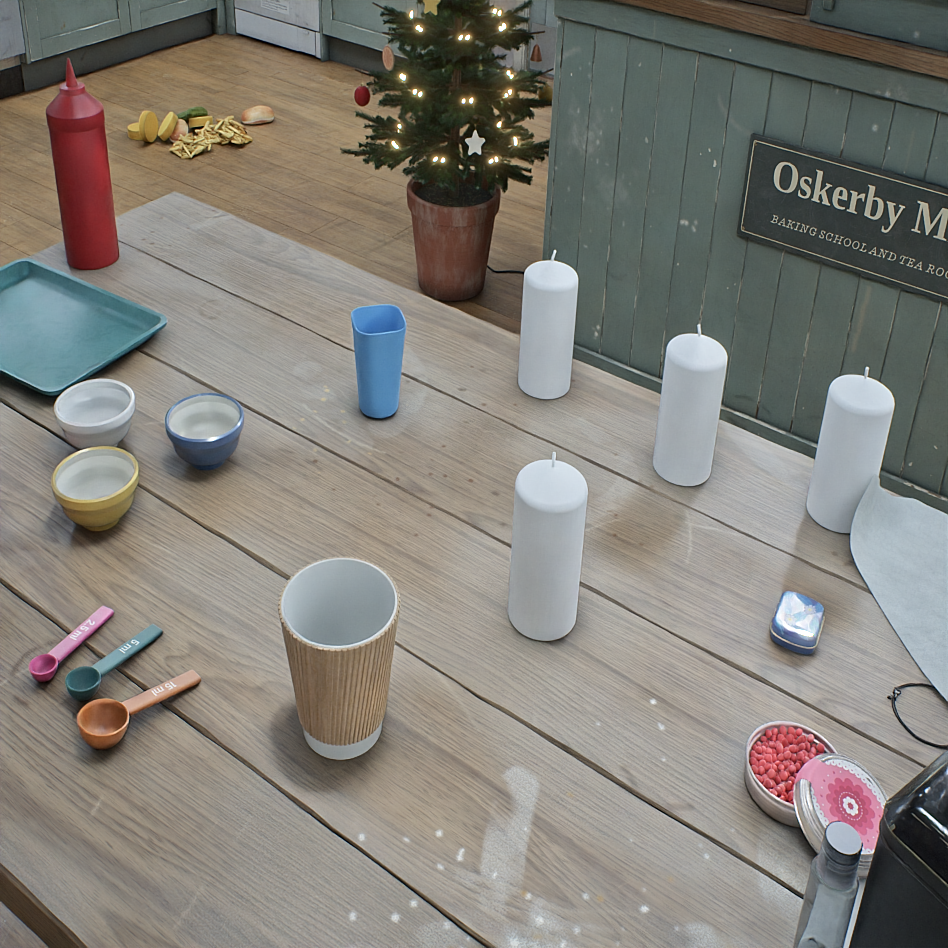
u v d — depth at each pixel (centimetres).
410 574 110.6
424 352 145.3
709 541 117.1
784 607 106.7
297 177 420.1
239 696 96.8
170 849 84.4
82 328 145.4
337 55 534.0
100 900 80.7
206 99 484.4
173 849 84.4
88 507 109.3
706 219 267.2
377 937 79.5
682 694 99.6
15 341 142.0
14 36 463.2
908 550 117.4
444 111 331.2
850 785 88.4
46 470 121.1
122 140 441.2
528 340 135.3
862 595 111.5
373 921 80.5
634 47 262.9
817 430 269.1
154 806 87.4
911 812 70.1
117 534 113.2
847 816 86.5
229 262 163.1
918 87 227.6
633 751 94.2
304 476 122.6
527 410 135.5
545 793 90.3
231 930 79.4
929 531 120.1
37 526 113.6
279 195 405.8
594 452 129.1
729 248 266.3
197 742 92.6
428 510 118.9
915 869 69.3
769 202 255.0
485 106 318.7
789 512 121.8
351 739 90.6
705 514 120.9
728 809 89.9
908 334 247.7
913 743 96.4
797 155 247.4
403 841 86.0
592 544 115.8
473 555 113.4
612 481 124.7
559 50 275.0
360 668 86.5
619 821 88.5
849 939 81.1
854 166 240.7
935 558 116.6
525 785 90.8
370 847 85.4
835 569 114.5
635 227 279.6
